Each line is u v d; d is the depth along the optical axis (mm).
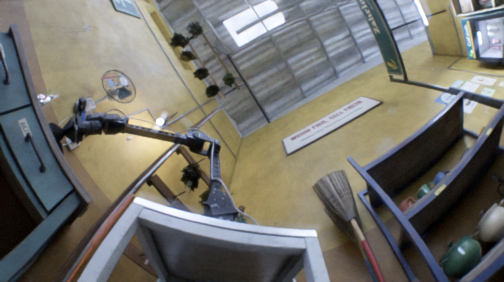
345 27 3904
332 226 1004
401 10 3214
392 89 1976
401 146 737
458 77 1044
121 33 1438
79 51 798
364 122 1792
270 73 3915
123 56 1392
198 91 3027
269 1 3499
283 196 1573
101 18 1098
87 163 719
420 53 2321
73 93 723
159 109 1702
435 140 730
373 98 2118
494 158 334
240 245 225
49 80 508
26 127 177
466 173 395
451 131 696
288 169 1924
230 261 287
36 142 208
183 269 321
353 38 3797
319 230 1038
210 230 233
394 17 3380
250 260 283
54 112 545
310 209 1252
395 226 708
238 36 3555
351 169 1343
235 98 4016
